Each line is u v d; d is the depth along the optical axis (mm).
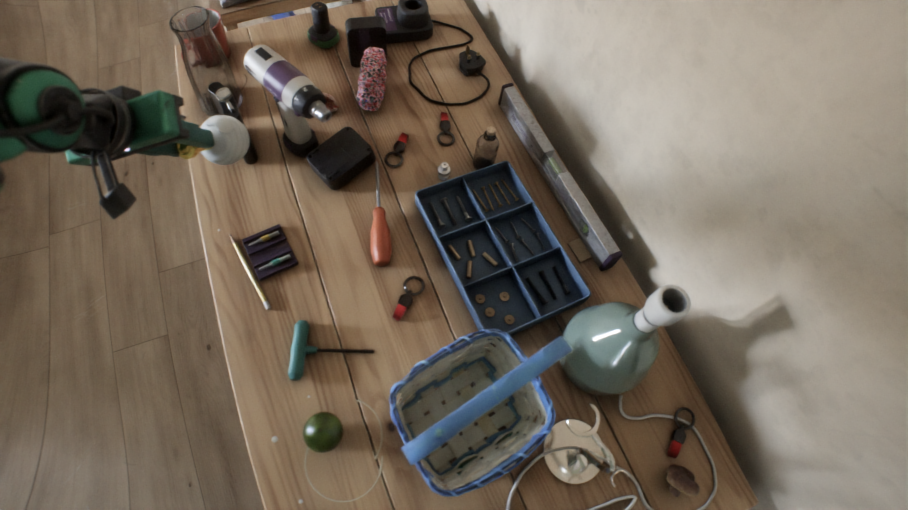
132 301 1463
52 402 1298
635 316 595
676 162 681
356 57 966
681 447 693
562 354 510
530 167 911
